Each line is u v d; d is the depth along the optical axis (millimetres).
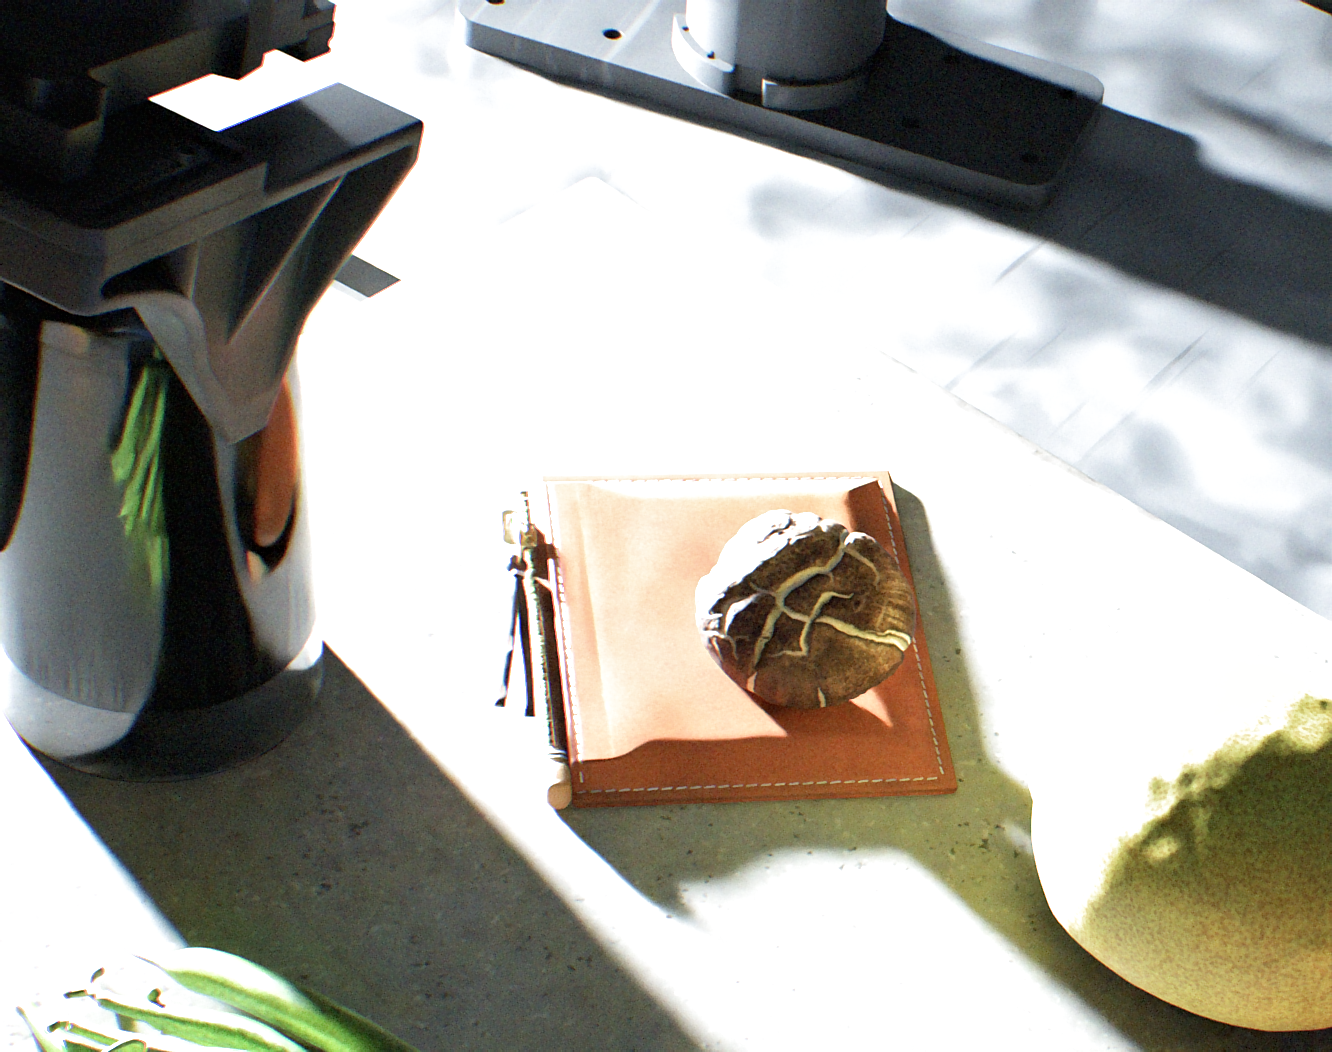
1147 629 853
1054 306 1076
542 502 845
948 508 875
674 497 852
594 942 752
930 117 1123
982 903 777
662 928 758
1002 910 777
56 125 598
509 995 737
